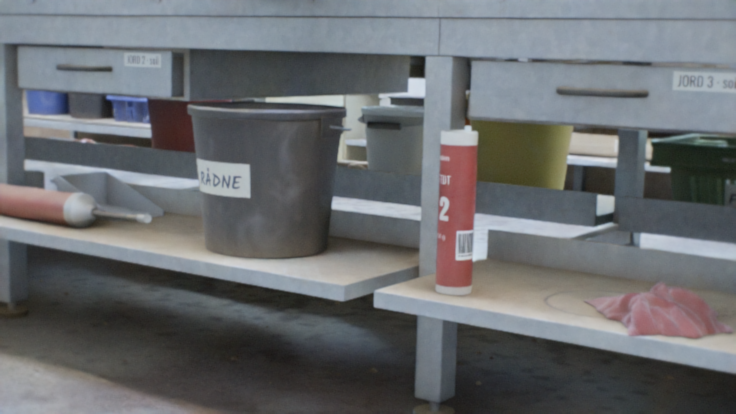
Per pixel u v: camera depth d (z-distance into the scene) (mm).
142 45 2116
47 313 2498
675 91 1558
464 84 1777
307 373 2092
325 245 1914
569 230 3852
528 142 2581
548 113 1672
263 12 1935
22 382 1992
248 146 1788
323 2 1859
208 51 2155
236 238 1833
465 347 2303
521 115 1698
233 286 2826
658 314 1423
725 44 1494
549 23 1636
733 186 2285
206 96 2164
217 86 2186
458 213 1580
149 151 3159
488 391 2010
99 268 3006
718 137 2549
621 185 2466
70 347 2227
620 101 1605
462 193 1576
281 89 2351
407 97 5089
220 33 2002
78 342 2265
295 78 2386
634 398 1991
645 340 1390
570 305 1555
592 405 1945
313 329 2417
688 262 1696
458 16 1717
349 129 1871
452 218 1582
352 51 1842
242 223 1823
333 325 2457
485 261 1863
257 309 2587
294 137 1794
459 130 1611
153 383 2006
